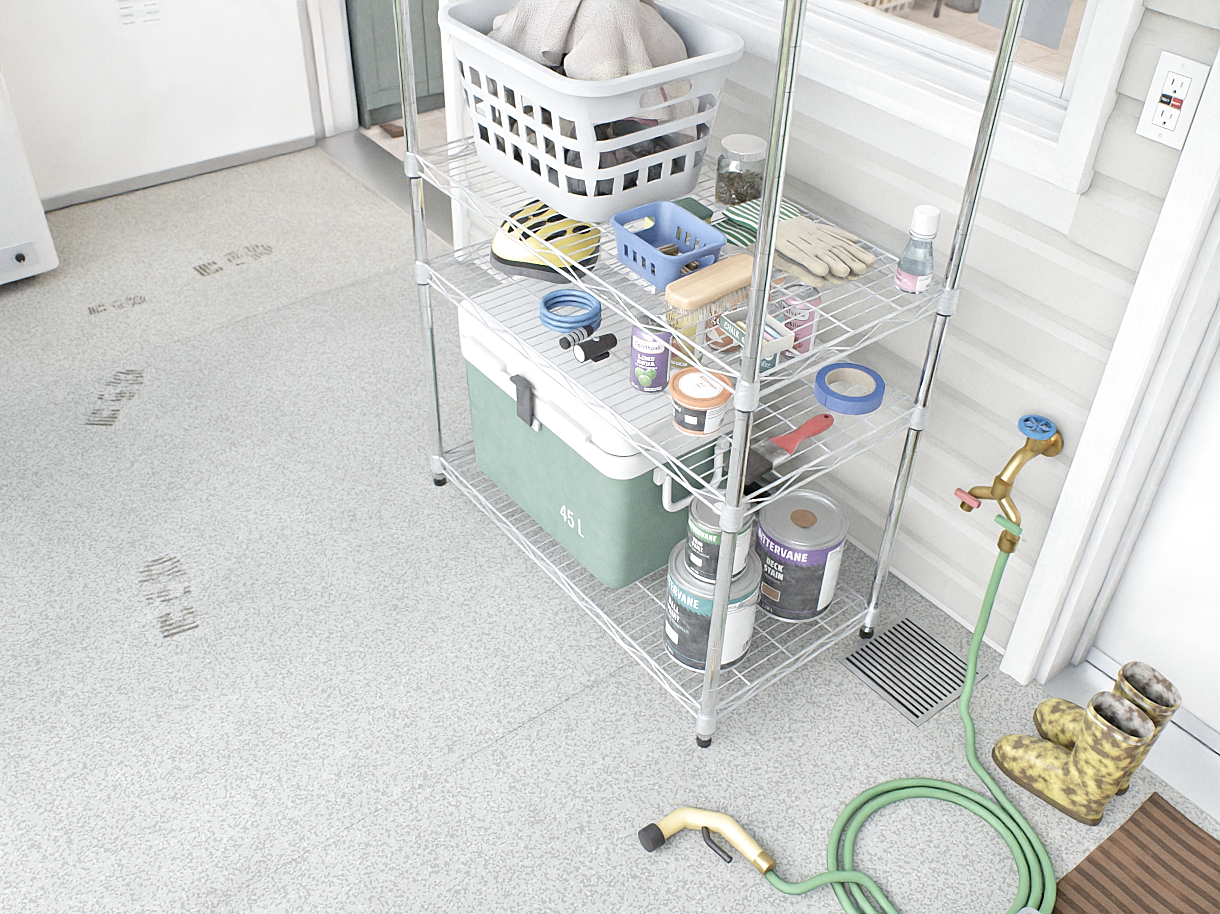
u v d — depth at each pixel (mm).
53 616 2220
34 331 2976
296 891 1793
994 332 1928
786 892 1797
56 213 3471
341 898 1786
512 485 2366
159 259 3278
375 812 1906
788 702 2109
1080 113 1644
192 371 2860
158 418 2709
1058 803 1938
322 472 2574
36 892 1779
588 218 1880
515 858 1848
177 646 2170
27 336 2958
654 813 1920
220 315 3061
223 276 3216
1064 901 1810
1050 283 1807
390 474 2576
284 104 3738
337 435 2679
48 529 2407
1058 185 1710
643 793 1950
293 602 2266
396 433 2691
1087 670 2183
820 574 2085
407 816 1902
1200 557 1927
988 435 2022
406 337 3005
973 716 2097
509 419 2251
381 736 2025
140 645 2170
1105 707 1850
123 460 2587
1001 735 2065
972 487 2097
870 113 1981
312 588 2297
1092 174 1690
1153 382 1744
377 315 3083
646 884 1820
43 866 1814
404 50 1954
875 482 2298
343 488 2534
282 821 1888
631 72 1808
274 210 3526
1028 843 1877
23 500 2474
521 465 2292
